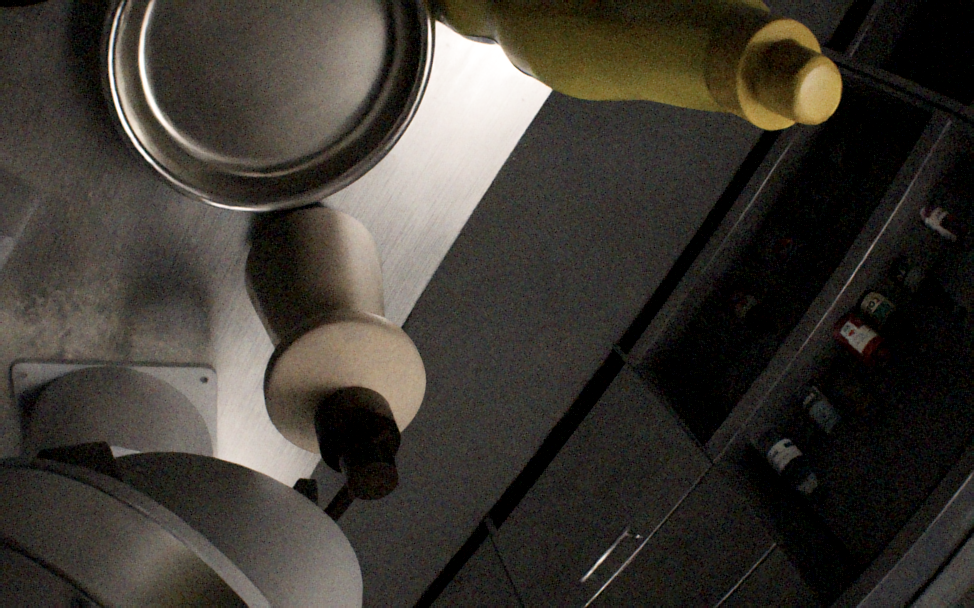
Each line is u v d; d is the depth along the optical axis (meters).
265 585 0.099
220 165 0.316
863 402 1.340
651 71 0.186
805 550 1.222
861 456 1.393
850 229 1.604
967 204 1.320
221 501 0.115
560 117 1.382
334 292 0.311
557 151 1.419
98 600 0.063
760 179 1.504
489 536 1.825
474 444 1.745
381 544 1.823
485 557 1.804
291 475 0.459
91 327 0.360
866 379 1.447
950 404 1.254
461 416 1.686
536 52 0.214
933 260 1.364
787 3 1.403
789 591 1.111
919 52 1.456
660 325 1.613
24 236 0.320
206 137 0.309
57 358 0.361
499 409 1.714
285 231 0.346
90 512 0.076
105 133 0.313
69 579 0.063
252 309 0.391
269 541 0.111
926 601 1.125
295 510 0.126
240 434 0.430
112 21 0.245
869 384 1.436
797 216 1.619
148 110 0.290
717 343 1.738
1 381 0.353
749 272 1.654
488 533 1.909
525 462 1.837
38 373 0.355
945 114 1.155
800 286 1.682
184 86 0.293
